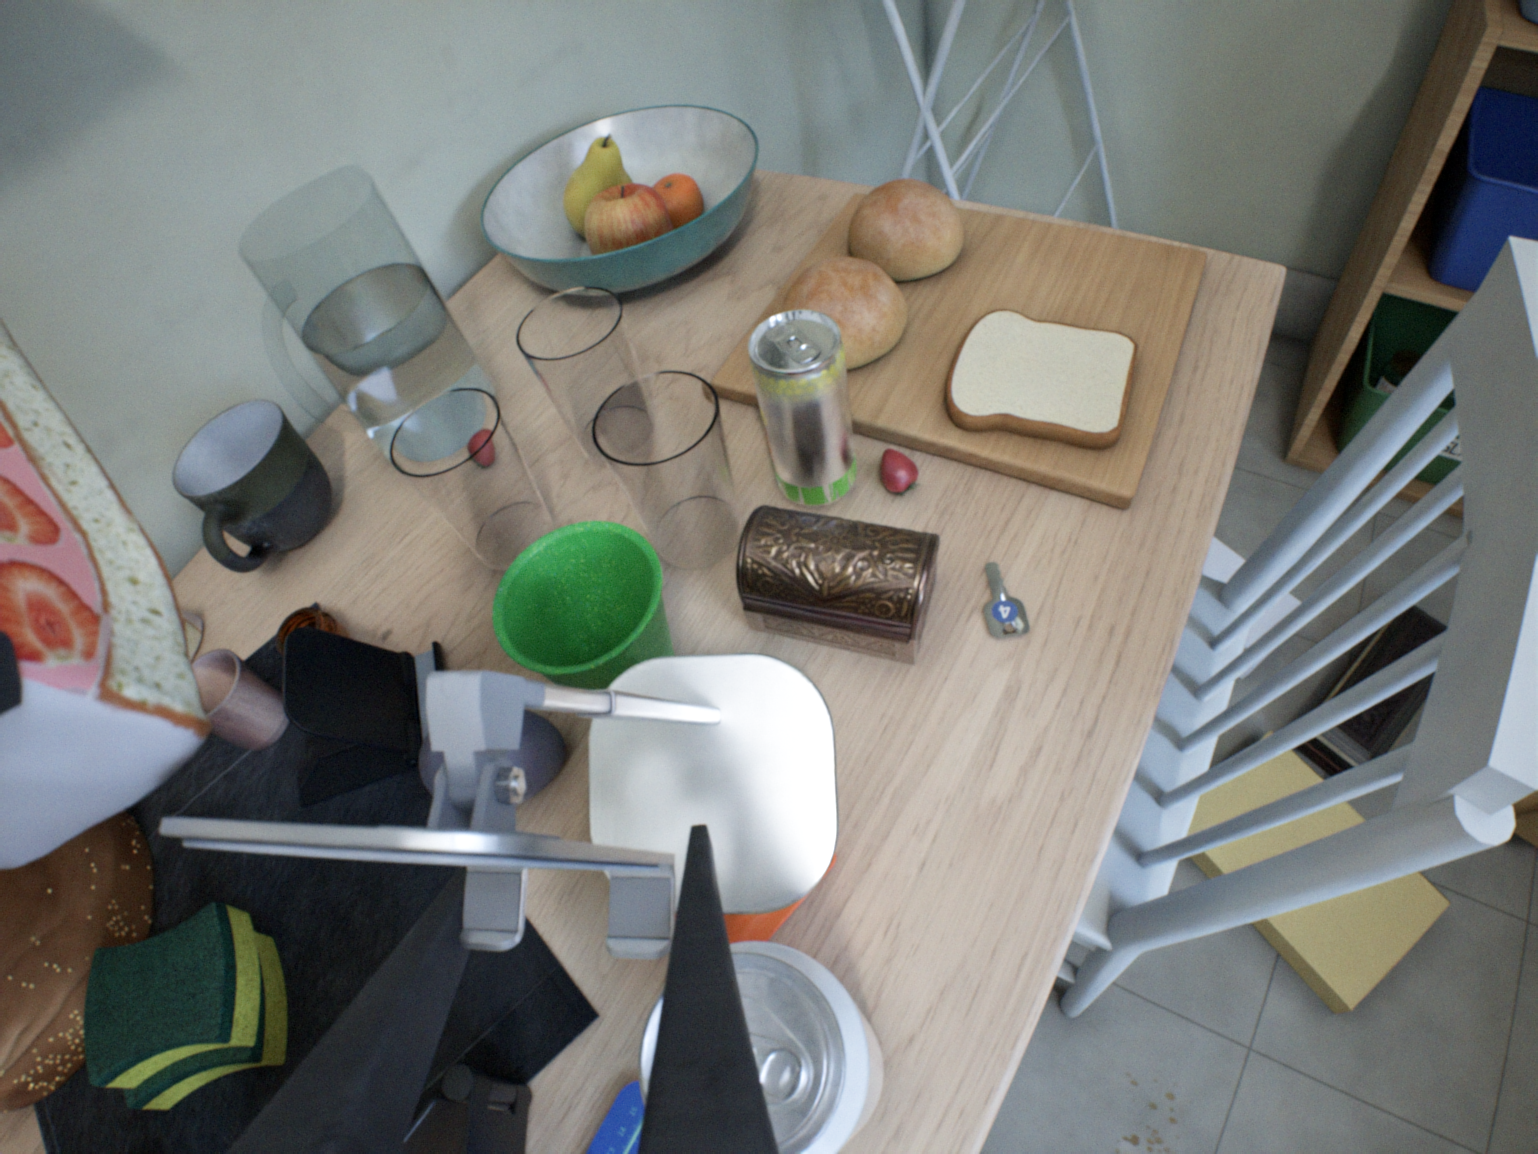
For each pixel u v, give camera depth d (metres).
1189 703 0.669
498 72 0.702
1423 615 1.048
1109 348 0.495
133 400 0.538
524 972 0.373
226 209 0.546
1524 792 0.232
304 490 0.540
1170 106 1.287
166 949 0.352
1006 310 0.531
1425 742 0.300
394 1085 0.131
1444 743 0.280
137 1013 0.336
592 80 0.802
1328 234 1.298
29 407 0.113
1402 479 0.461
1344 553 1.197
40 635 0.085
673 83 0.907
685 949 0.143
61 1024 0.360
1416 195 0.885
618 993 0.362
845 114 1.275
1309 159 1.222
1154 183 1.413
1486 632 0.289
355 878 0.416
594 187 0.646
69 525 0.102
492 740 0.131
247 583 0.566
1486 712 0.256
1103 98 1.341
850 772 0.403
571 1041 0.352
